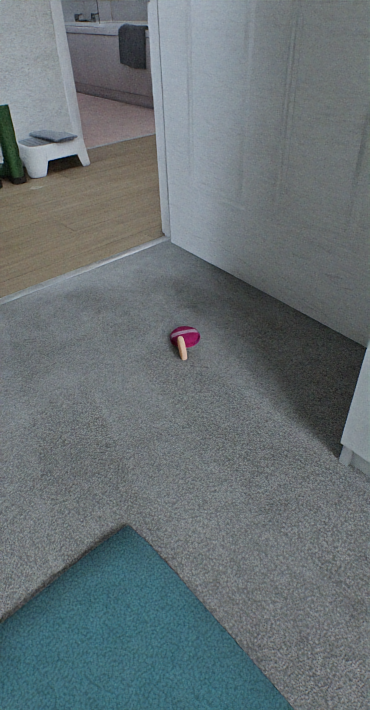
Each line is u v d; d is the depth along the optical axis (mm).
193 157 1343
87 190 2105
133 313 1268
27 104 2332
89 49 3843
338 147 950
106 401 994
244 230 1283
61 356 1124
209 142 1253
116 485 821
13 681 582
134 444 896
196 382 1035
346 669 590
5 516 778
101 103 3884
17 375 1072
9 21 2123
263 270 1288
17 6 2118
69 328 1219
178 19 1156
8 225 1799
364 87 858
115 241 1650
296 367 1066
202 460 860
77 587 671
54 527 759
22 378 1063
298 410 956
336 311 1135
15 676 586
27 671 590
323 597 659
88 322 1240
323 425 921
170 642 610
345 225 1017
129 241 1646
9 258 1566
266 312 1254
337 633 622
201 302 1304
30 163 2244
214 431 917
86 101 3981
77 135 2387
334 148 958
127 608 646
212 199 1338
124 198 2005
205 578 685
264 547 721
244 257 1331
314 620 636
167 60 1249
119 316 1259
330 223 1044
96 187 2136
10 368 1093
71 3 4207
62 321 1247
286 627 629
